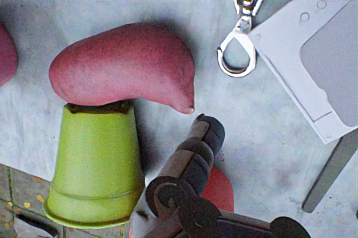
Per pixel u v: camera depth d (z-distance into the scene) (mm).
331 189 347
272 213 382
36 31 363
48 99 401
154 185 114
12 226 2009
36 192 1801
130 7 321
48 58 375
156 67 277
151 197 110
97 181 314
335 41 234
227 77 325
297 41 271
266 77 314
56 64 295
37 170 463
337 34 235
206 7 301
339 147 316
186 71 291
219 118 347
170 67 281
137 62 274
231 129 349
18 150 456
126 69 275
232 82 326
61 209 320
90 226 311
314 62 228
